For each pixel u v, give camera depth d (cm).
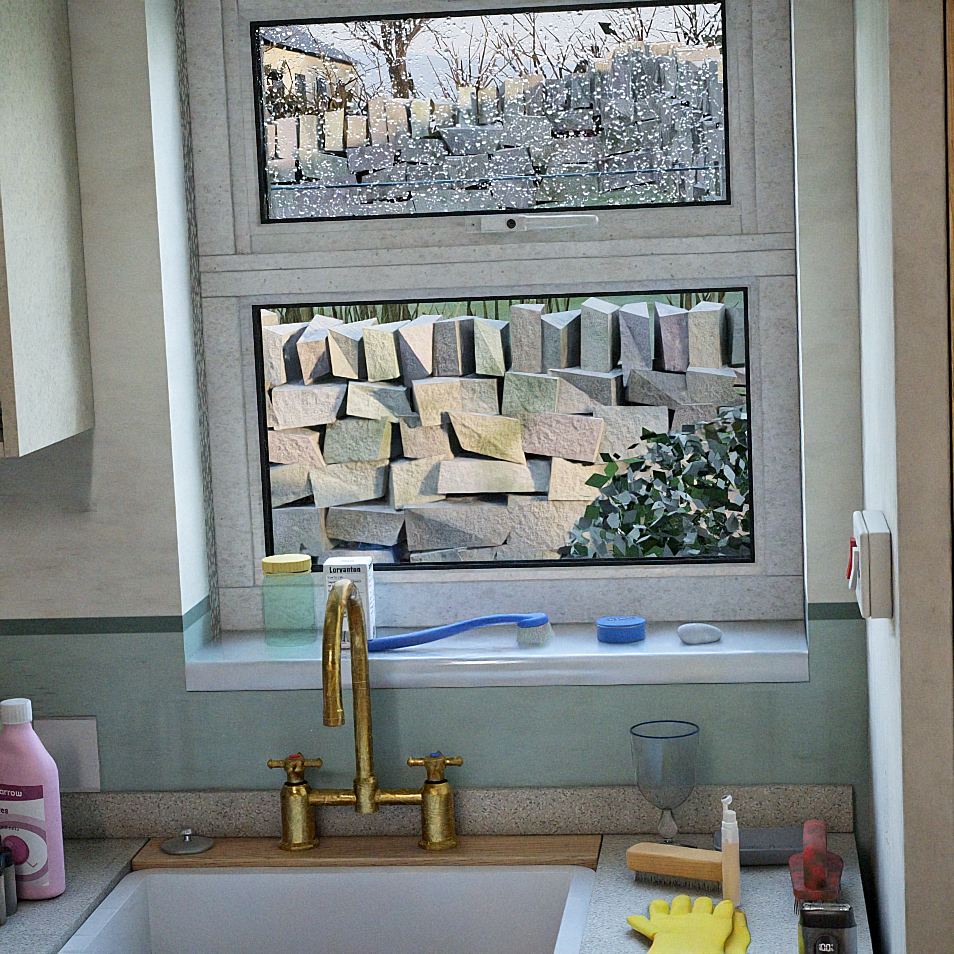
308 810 290.3
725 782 290.3
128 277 290.5
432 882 282.0
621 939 251.5
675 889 268.0
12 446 262.9
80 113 288.4
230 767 297.8
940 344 211.0
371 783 288.8
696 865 266.4
